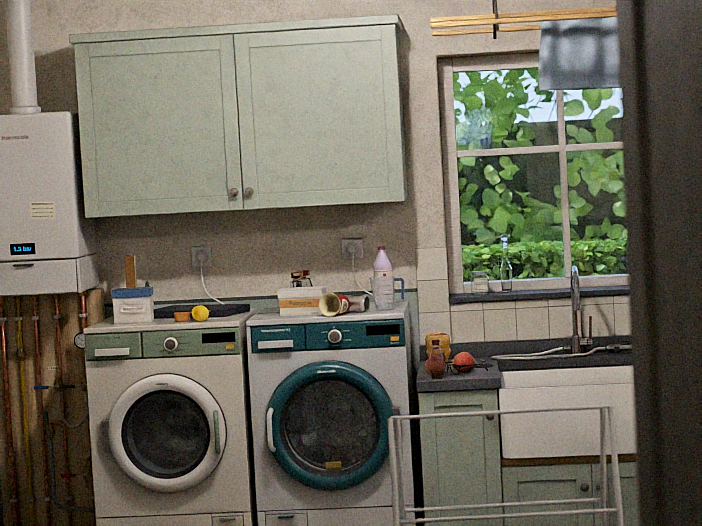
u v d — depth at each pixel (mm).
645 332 2329
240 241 6740
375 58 6316
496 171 19932
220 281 6756
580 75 5604
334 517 6209
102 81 6392
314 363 6154
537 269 8994
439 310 6696
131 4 6709
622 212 18934
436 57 6677
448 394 6099
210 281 6758
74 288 6447
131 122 6394
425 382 6086
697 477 2086
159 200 6398
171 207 6397
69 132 6413
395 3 6637
